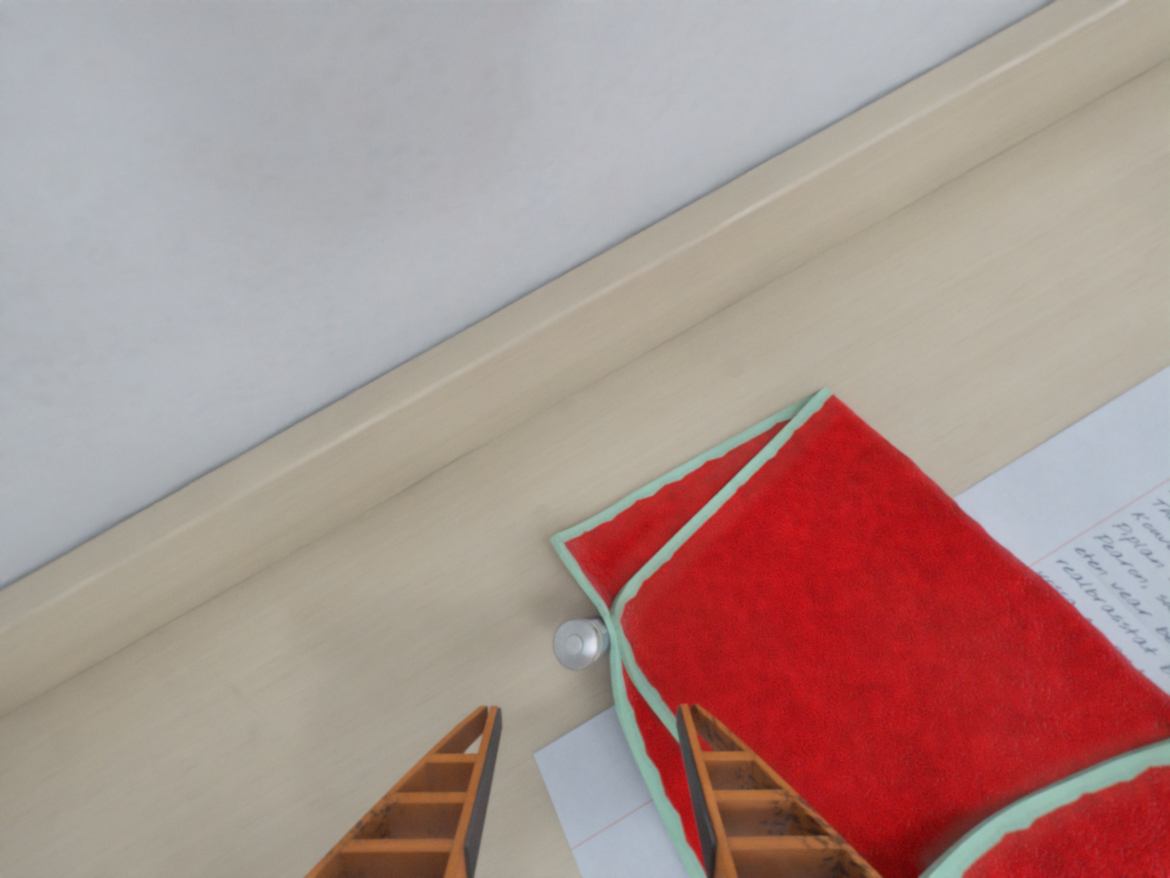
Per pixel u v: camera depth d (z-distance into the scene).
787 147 0.181
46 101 0.082
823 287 0.220
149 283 0.114
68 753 0.205
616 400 0.219
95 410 0.134
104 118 0.087
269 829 0.179
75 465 0.146
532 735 0.174
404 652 0.194
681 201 0.178
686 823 0.153
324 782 0.181
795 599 0.169
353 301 0.145
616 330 0.195
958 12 0.166
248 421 0.165
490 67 0.110
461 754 0.110
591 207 0.160
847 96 0.174
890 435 0.189
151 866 0.182
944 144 0.197
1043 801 0.136
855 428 0.184
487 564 0.201
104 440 0.144
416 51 0.101
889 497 0.175
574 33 0.113
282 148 0.104
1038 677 0.148
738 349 0.217
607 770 0.165
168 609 0.208
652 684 0.167
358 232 0.128
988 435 0.182
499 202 0.141
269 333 0.141
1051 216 0.212
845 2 0.141
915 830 0.141
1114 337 0.187
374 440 0.177
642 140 0.147
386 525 0.217
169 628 0.219
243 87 0.093
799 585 0.171
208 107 0.092
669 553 0.184
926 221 0.223
